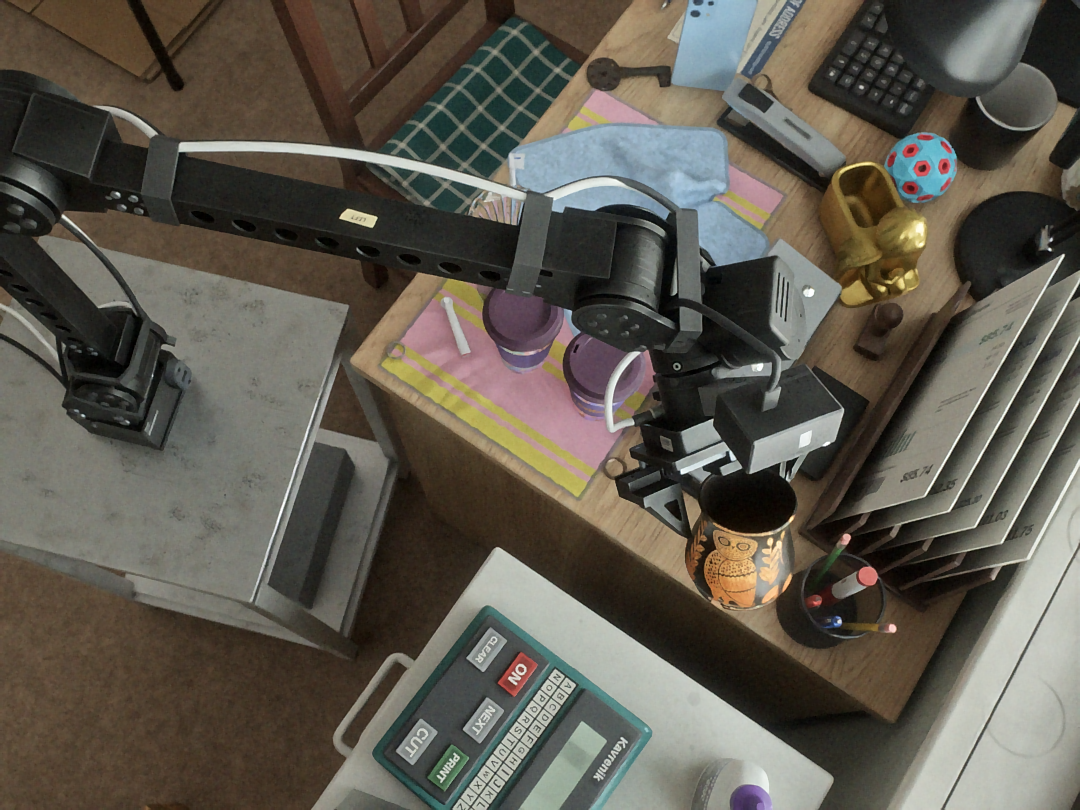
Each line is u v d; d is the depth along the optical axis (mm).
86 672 1759
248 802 1692
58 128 616
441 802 835
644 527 1077
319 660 1764
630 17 1282
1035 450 898
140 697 1746
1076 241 1160
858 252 1104
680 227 667
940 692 1000
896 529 946
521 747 844
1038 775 832
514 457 1101
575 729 841
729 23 1135
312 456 1618
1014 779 831
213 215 640
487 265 648
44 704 1742
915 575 1007
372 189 1544
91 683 1753
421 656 924
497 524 1522
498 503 1382
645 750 898
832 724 1302
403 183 1514
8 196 605
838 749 1209
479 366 1134
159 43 1996
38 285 812
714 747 898
